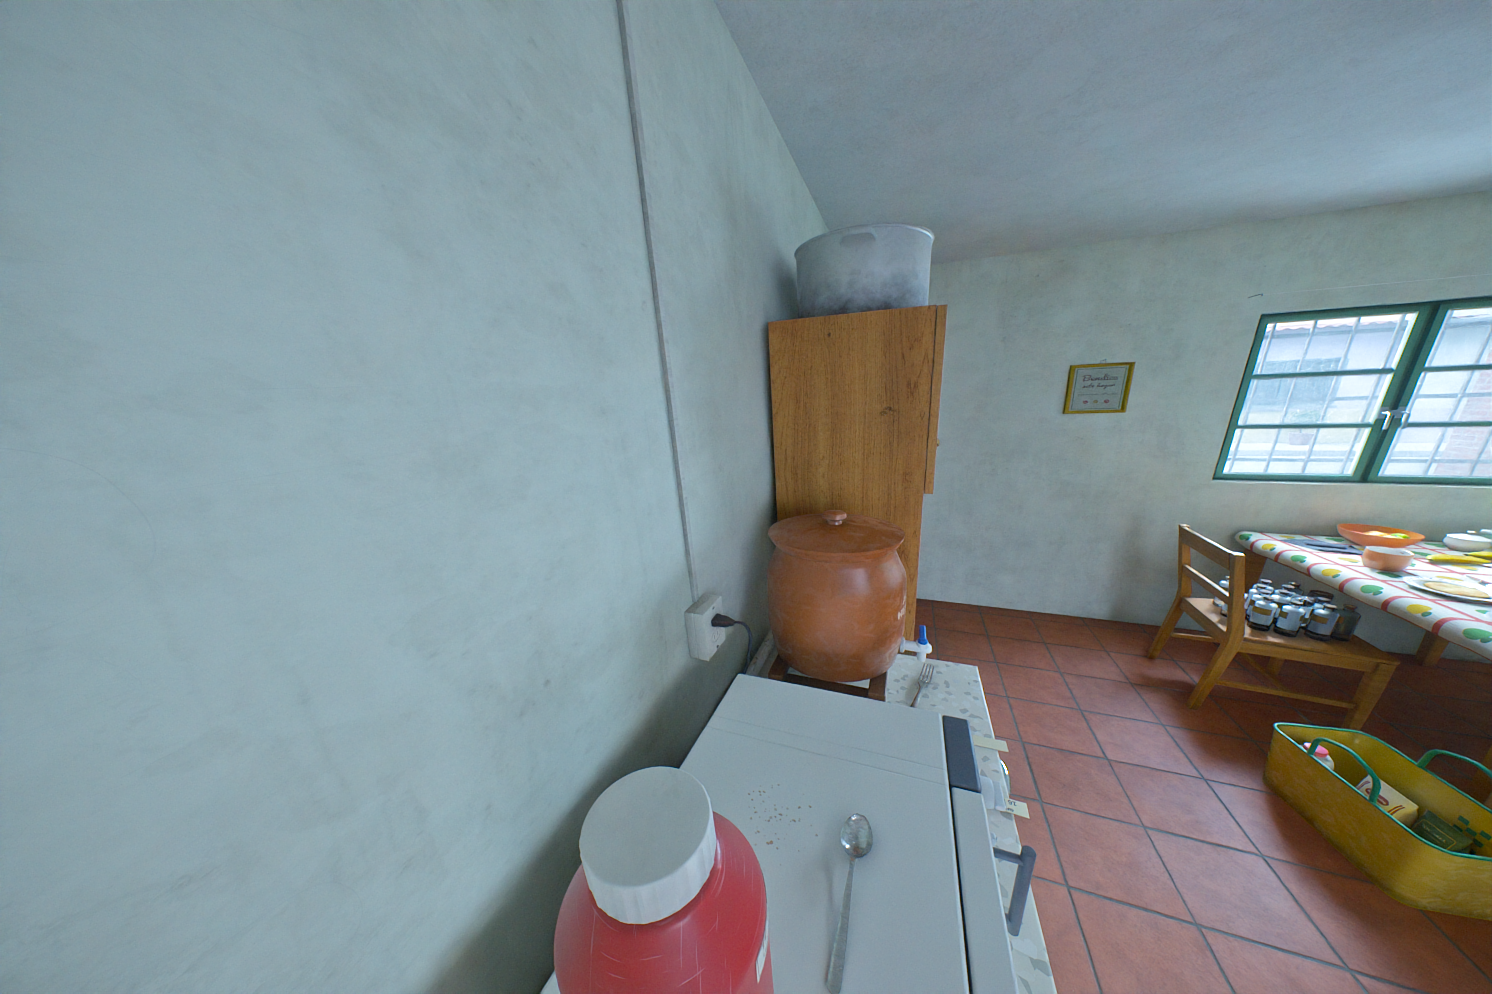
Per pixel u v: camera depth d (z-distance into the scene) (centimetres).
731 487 83.0
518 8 34.9
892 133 101.6
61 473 17.1
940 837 38.6
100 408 17.8
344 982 27.0
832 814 41.1
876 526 76.7
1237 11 71.8
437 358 30.4
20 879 16.7
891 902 33.8
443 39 29.7
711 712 79.4
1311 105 97.2
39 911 17.1
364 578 26.9
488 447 34.4
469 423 32.8
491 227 33.7
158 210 18.9
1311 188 139.7
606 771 50.9
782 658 81.9
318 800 25.3
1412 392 169.0
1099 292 189.0
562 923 19.9
